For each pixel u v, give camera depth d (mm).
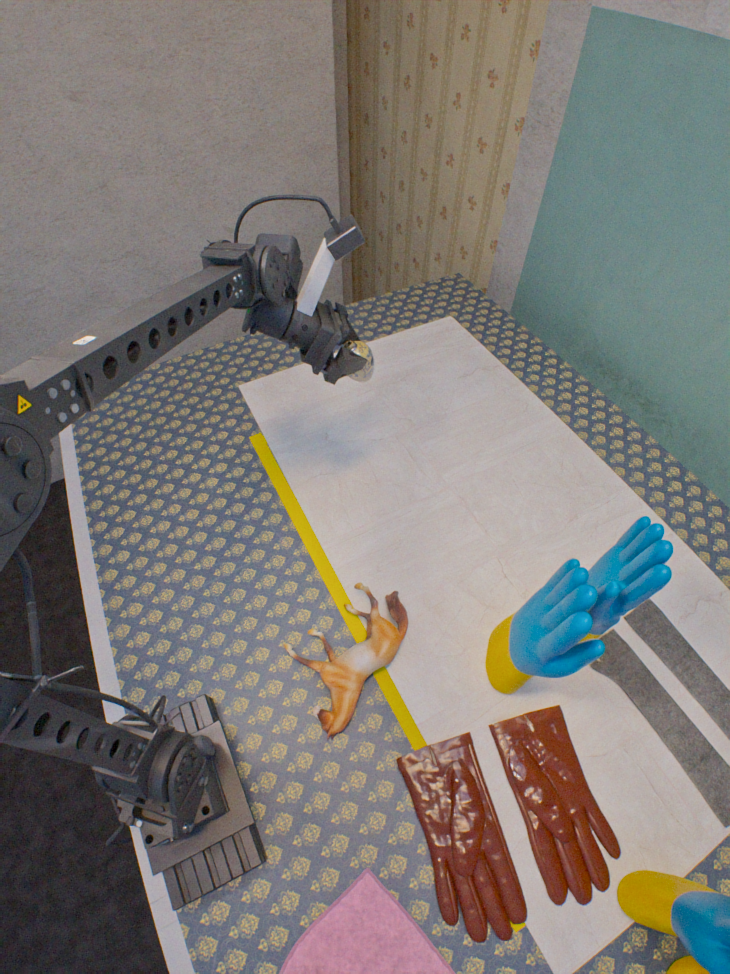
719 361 878
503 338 1175
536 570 789
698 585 770
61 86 1026
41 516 1843
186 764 441
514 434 973
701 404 952
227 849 528
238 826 538
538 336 1308
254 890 534
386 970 486
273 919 516
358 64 1463
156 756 427
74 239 1314
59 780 1291
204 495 884
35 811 1239
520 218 1176
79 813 1243
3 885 1123
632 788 594
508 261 1284
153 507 867
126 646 712
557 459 934
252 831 546
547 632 510
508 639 607
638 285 967
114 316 320
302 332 589
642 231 904
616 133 854
